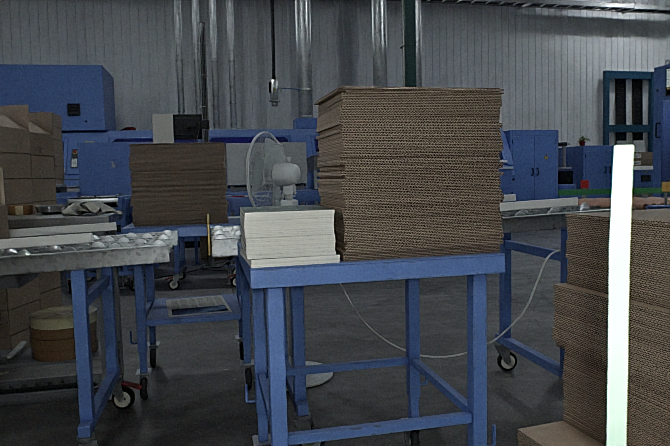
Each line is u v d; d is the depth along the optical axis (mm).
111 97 9235
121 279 6011
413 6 7720
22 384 2792
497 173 1533
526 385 2766
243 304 2782
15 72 8236
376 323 3997
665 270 1055
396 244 1481
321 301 4740
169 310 2883
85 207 2643
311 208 1502
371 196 1453
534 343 3438
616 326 351
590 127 12523
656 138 5482
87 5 10225
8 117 3486
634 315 1108
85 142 6560
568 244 1312
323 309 4454
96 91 8486
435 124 1483
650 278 1094
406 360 2066
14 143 3370
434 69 11669
